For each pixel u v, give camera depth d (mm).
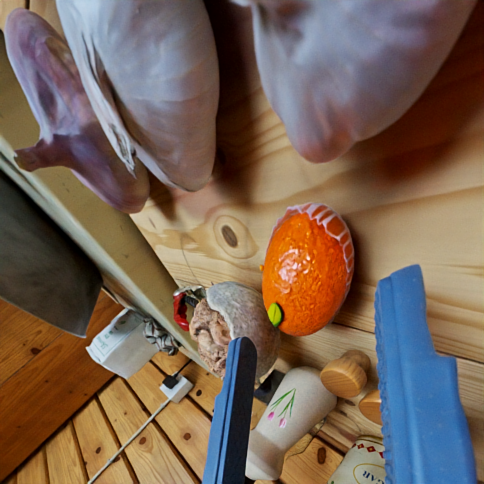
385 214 58
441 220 52
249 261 114
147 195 110
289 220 61
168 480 408
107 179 96
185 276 194
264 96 55
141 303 270
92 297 289
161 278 224
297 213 61
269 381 229
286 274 63
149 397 564
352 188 58
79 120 79
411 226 56
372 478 172
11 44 69
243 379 85
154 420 528
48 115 79
